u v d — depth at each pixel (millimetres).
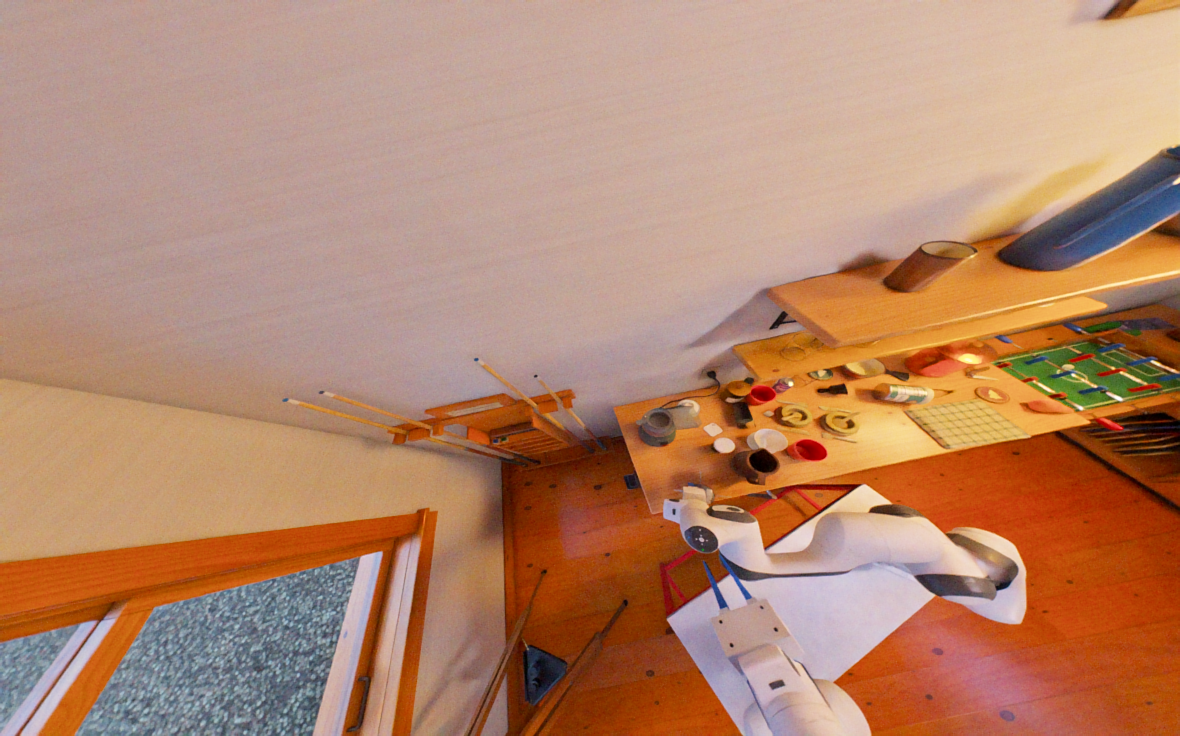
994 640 1187
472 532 1392
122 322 395
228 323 431
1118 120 403
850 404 1101
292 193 294
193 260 336
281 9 195
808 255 547
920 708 1102
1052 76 331
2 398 440
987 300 498
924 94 323
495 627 1304
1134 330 1253
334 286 407
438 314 501
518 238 392
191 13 190
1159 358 1161
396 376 666
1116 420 1491
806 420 1052
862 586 879
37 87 205
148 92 216
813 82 292
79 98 213
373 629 876
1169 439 1441
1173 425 1299
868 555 501
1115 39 309
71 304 357
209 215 298
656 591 1450
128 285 349
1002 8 267
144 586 488
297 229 327
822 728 301
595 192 354
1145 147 459
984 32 281
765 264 547
